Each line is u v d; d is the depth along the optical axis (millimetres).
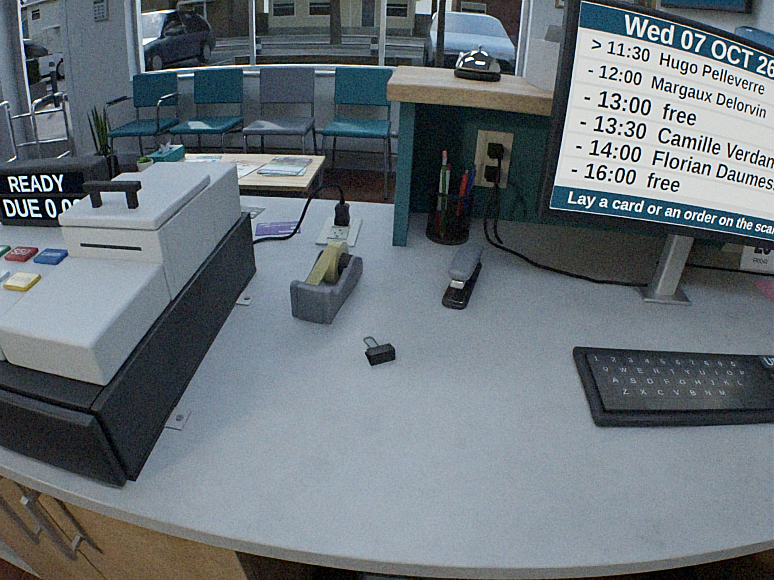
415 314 665
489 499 409
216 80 3241
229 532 369
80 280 426
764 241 607
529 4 2979
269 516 388
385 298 697
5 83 3543
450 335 626
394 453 457
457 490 419
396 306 680
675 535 355
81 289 412
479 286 734
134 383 405
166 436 457
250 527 376
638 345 610
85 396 359
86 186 444
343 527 383
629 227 633
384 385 542
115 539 494
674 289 709
